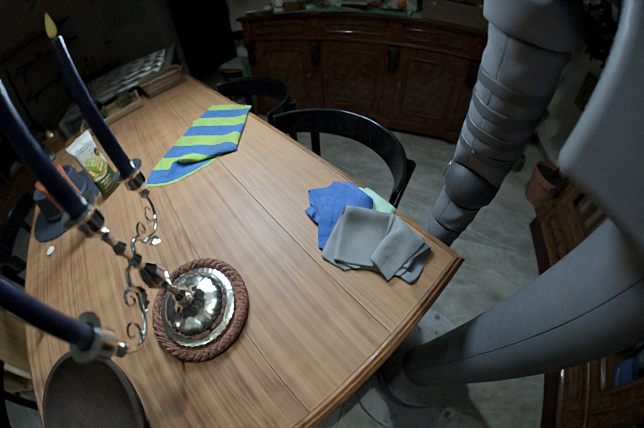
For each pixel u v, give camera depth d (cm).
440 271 38.6
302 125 77.3
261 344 32.3
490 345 31.8
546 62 14.8
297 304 36.3
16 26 80.7
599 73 93.1
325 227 43.8
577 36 11.2
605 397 34.6
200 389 27.6
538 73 16.1
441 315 97.5
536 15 11.6
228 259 41.7
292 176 55.0
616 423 22.2
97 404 22.1
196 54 328.2
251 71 189.1
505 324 29.2
